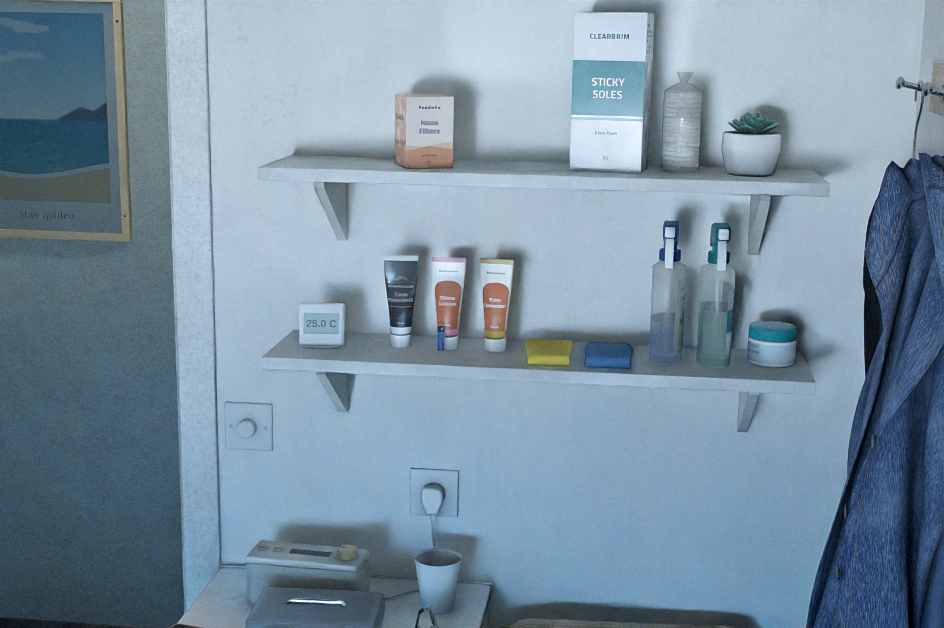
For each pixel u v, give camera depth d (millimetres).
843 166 2147
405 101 2048
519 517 2339
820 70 2121
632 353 2185
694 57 2141
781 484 2268
